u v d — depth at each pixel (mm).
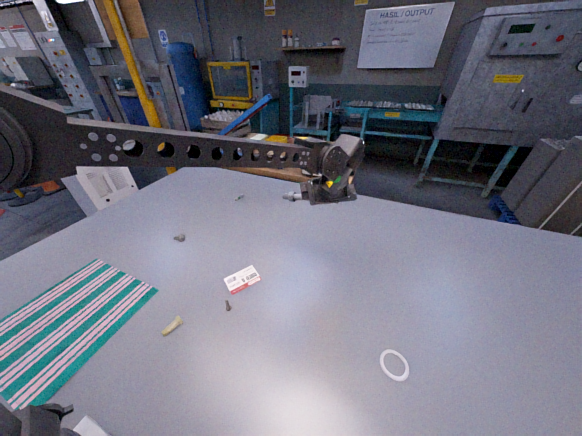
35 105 142
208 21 3507
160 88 3869
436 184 2845
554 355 491
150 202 1047
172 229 878
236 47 3177
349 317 570
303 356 498
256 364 487
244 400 436
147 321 572
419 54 2737
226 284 658
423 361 486
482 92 2044
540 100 1957
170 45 3463
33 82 5536
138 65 1276
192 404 433
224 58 3733
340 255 746
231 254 760
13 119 133
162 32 3908
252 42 3423
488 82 1992
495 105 2059
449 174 3070
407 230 845
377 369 475
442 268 693
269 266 713
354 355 498
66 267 727
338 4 2786
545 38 1712
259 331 545
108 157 180
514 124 2080
